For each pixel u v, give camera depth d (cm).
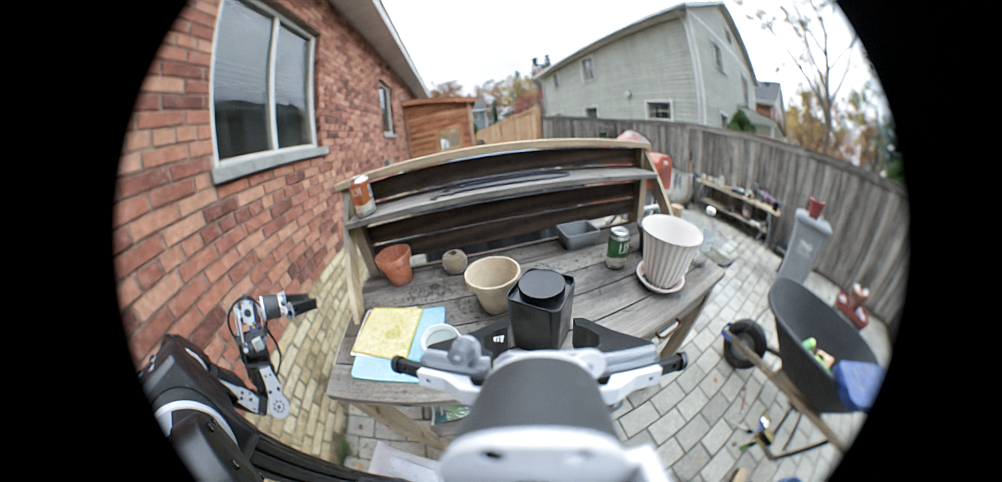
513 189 59.5
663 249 41.6
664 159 156.0
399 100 366.0
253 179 46.0
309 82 82.8
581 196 82.2
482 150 61.4
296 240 85.3
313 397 55.1
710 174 286.4
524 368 6.9
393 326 46.7
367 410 32.1
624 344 10.5
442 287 62.3
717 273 47.3
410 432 43.5
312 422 42.7
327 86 104.7
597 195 83.8
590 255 70.1
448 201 56.4
